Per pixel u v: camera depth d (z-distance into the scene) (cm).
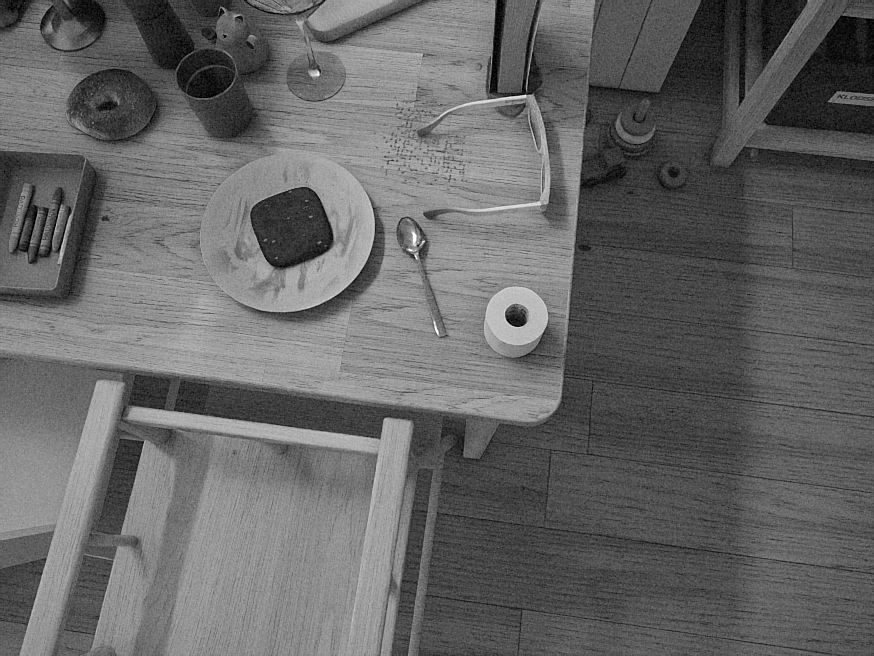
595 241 164.0
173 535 92.7
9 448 105.7
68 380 108.7
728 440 150.4
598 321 158.3
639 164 169.9
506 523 145.8
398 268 82.9
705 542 144.3
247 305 79.4
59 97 90.2
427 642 139.3
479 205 85.2
